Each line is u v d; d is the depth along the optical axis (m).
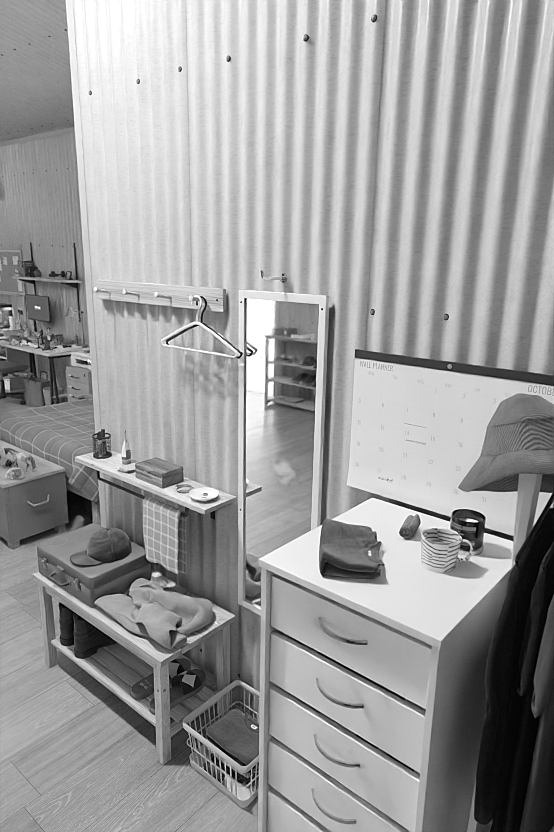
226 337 2.155
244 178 1.946
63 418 4.670
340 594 1.294
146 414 2.552
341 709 1.384
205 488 2.281
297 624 1.426
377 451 1.797
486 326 1.522
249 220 1.970
